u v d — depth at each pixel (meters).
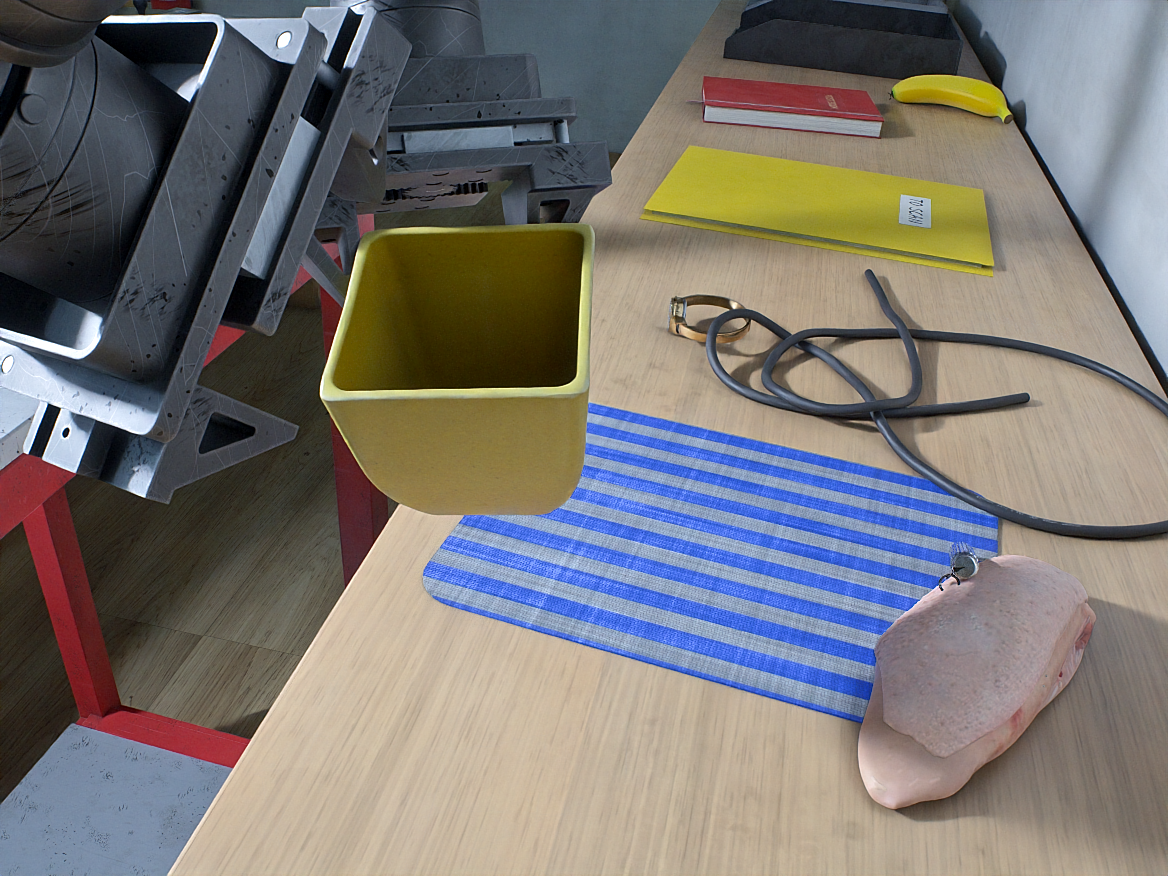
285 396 2.395
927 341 0.767
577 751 0.422
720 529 0.554
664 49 3.617
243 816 0.385
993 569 0.475
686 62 1.522
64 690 1.599
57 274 0.225
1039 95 1.303
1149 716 0.455
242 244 0.240
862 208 0.995
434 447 0.350
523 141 0.385
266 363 2.521
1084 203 1.041
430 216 3.423
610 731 0.432
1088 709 0.457
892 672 0.440
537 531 0.543
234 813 0.386
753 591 0.512
